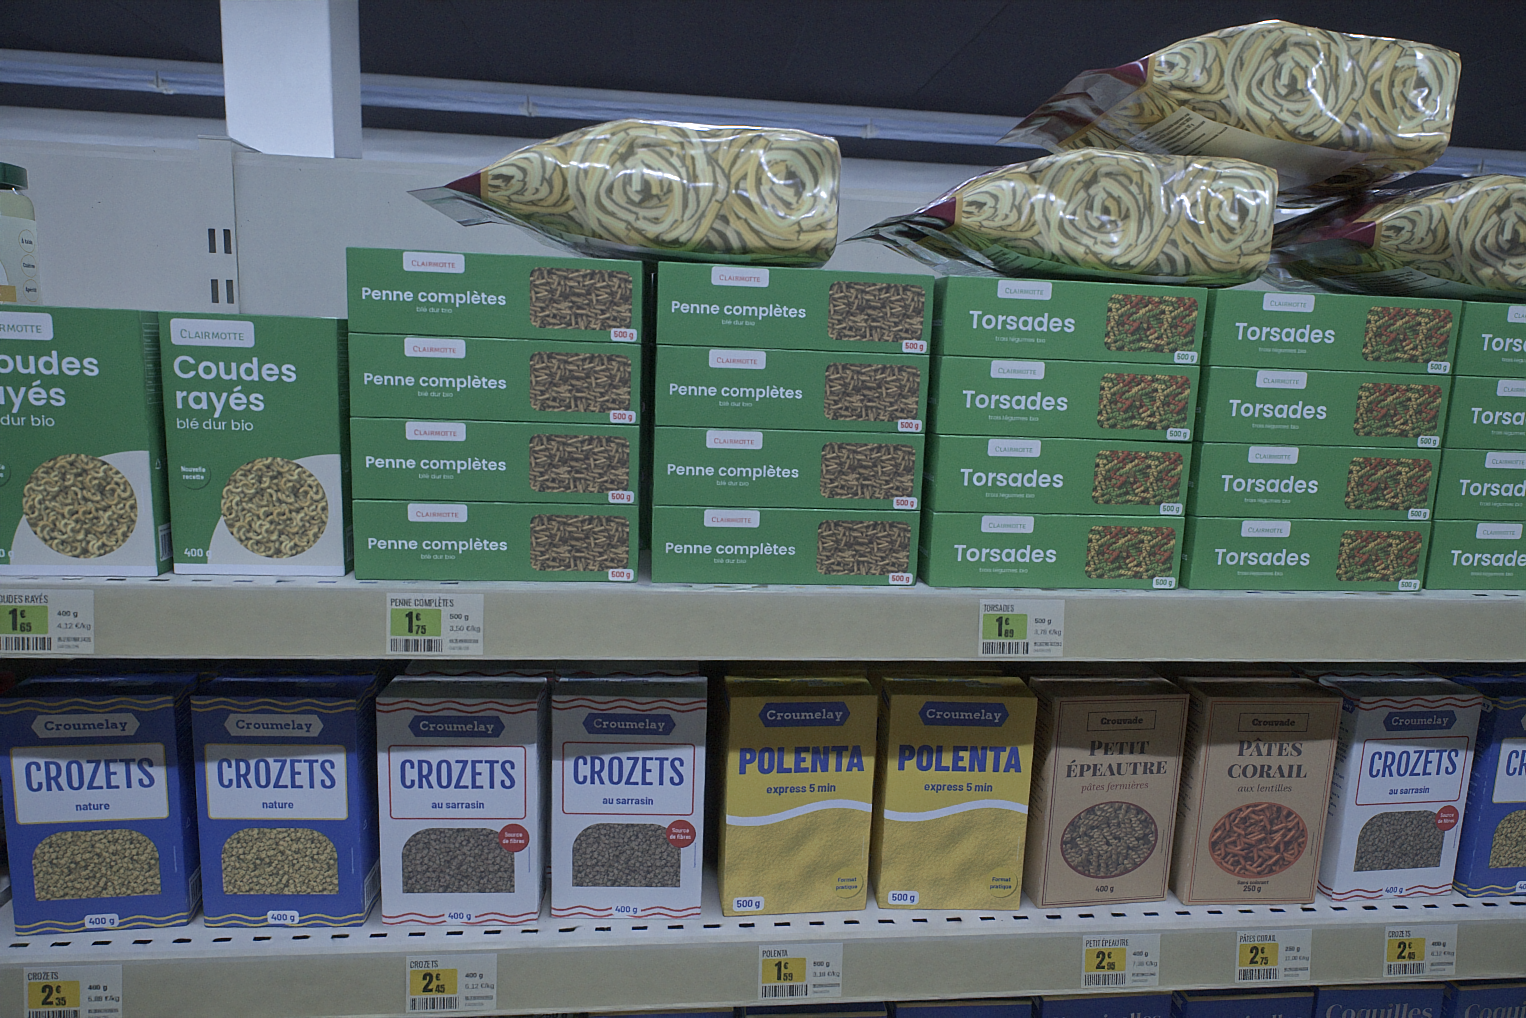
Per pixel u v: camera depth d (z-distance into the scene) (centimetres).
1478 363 70.1
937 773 70.4
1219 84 66.3
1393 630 68.2
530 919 68.2
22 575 60.8
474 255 60.8
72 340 58.9
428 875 67.2
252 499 62.3
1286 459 68.6
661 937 67.3
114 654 58.9
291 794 65.5
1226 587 69.6
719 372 63.5
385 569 63.1
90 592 58.6
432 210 101.9
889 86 414.7
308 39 286.3
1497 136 460.1
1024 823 71.3
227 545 62.6
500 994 65.4
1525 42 329.7
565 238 63.3
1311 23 319.5
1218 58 66.1
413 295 60.8
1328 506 69.6
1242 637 67.0
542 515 63.7
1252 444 68.3
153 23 367.5
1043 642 65.4
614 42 368.7
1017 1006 74.1
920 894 71.9
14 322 58.3
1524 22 311.1
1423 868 76.1
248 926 66.8
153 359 60.8
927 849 71.3
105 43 396.3
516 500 63.4
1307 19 315.9
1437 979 72.7
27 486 59.9
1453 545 72.0
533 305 61.7
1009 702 69.7
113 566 61.3
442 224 102.3
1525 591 73.1
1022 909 72.7
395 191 101.3
